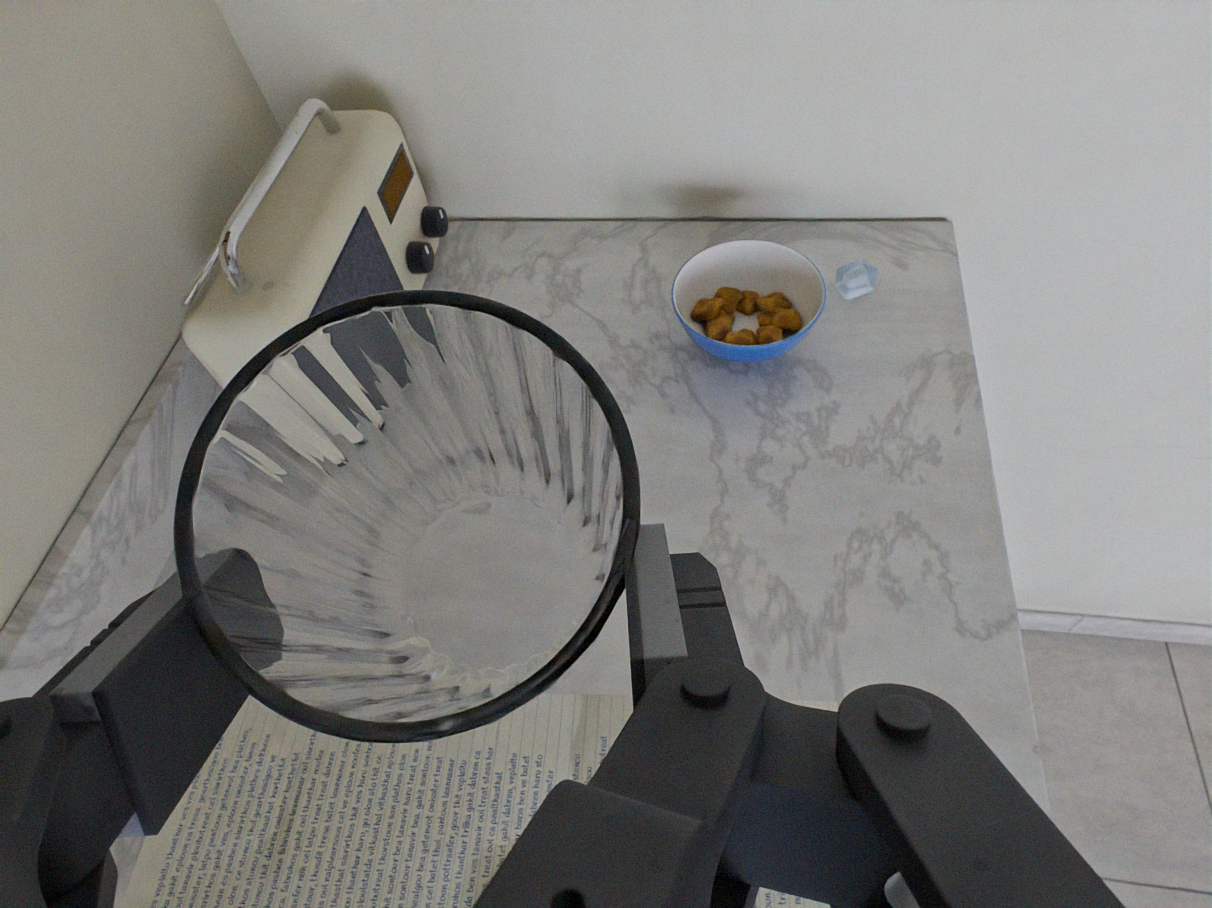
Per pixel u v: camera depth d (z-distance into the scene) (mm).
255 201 504
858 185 674
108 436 536
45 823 73
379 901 426
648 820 58
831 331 625
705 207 717
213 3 616
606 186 713
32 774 73
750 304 622
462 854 435
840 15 558
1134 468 953
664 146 669
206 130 616
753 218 719
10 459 465
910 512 524
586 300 679
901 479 540
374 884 431
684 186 701
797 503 538
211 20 615
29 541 481
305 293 507
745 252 626
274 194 561
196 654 105
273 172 521
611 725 466
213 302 499
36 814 72
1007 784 65
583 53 609
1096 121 596
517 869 54
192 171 603
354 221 559
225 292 503
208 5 611
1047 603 1294
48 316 485
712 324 602
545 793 448
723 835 65
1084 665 1326
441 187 741
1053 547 1139
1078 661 1331
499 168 713
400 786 460
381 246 596
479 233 750
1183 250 681
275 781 470
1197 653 1315
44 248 480
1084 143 612
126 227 542
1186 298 725
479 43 615
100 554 511
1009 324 784
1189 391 827
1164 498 996
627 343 644
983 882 56
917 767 67
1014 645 465
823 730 79
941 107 604
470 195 745
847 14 557
